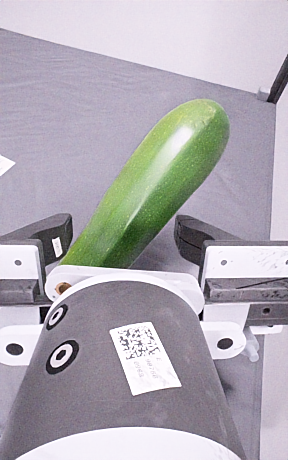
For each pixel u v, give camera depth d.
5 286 0.105
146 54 0.537
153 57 0.538
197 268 0.314
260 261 0.116
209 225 0.168
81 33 0.542
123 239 0.163
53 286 0.092
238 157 0.426
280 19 0.435
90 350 0.060
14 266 0.108
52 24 0.545
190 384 0.056
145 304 0.074
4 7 0.548
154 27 0.496
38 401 0.053
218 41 0.483
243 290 0.111
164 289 0.084
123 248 0.164
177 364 0.059
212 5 0.446
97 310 0.071
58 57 0.541
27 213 0.334
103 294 0.077
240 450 0.054
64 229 0.163
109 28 0.519
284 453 0.196
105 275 0.085
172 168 0.165
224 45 0.485
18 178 0.362
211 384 0.062
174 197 0.171
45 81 0.492
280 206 0.343
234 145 0.441
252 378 0.256
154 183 0.164
